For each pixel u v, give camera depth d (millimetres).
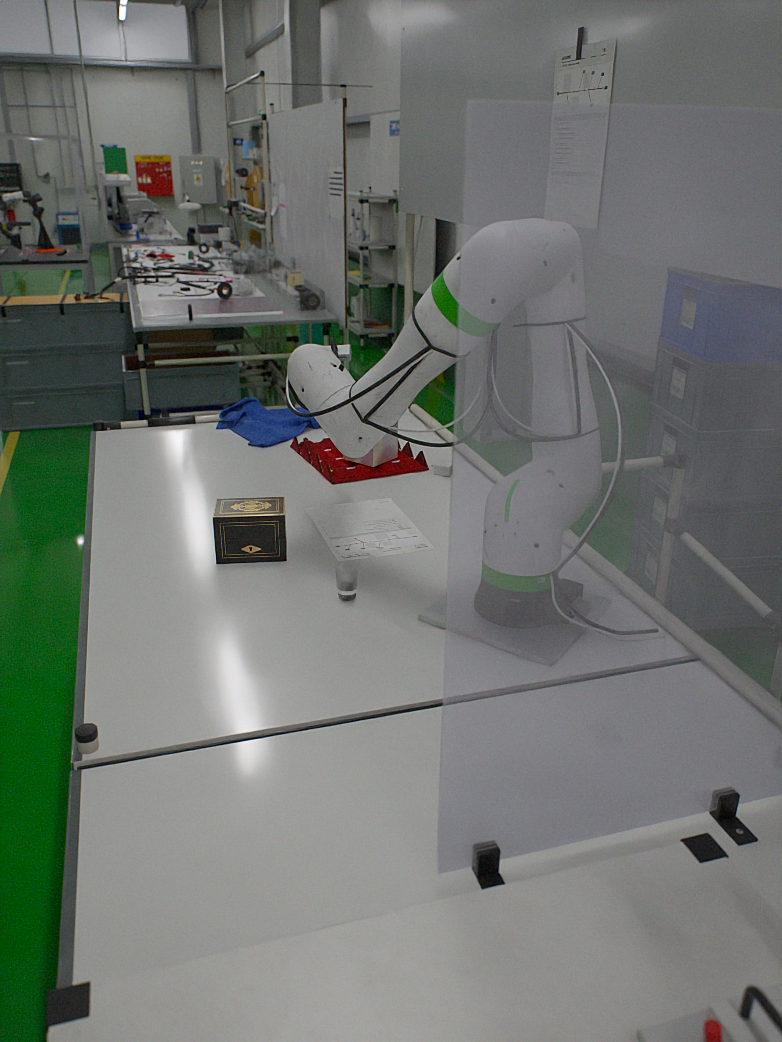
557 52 1576
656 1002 742
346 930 808
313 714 1252
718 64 1176
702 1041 650
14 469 5000
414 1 2256
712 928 814
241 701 1280
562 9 1550
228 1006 735
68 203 15869
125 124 15648
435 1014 730
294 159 5204
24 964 1958
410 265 2598
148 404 4443
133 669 1357
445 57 2096
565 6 1539
